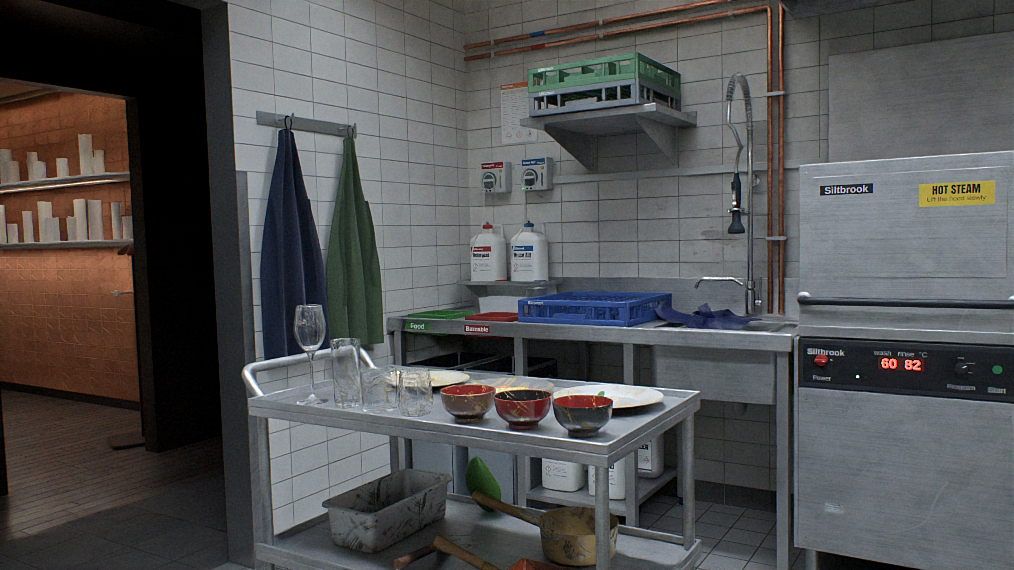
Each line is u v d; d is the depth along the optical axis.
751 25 3.277
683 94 3.452
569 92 3.164
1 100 6.248
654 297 3.238
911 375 2.438
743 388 2.774
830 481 2.591
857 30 3.066
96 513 3.587
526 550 1.755
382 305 3.368
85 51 4.199
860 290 2.511
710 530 3.198
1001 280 2.306
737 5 3.301
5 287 6.716
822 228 2.556
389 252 3.554
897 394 2.468
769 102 3.216
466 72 4.048
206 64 2.861
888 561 2.515
